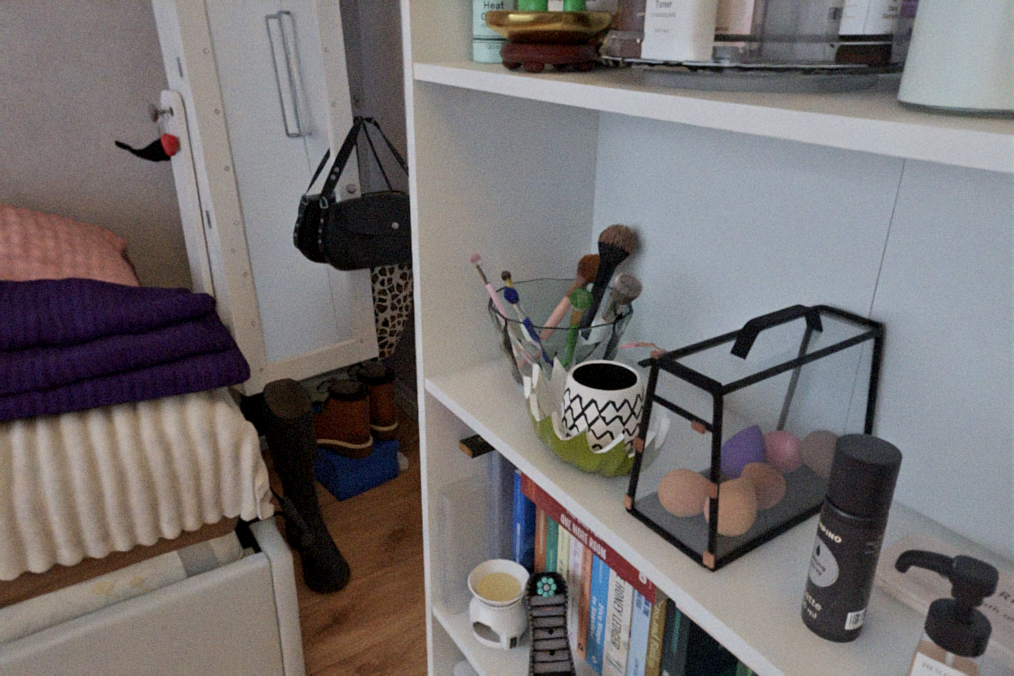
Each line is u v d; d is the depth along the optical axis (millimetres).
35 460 1057
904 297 637
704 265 817
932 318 621
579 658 951
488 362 938
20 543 1051
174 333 1200
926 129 352
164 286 2027
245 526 1342
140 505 1114
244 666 1313
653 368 587
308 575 1650
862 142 379
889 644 528
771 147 715
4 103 1713
